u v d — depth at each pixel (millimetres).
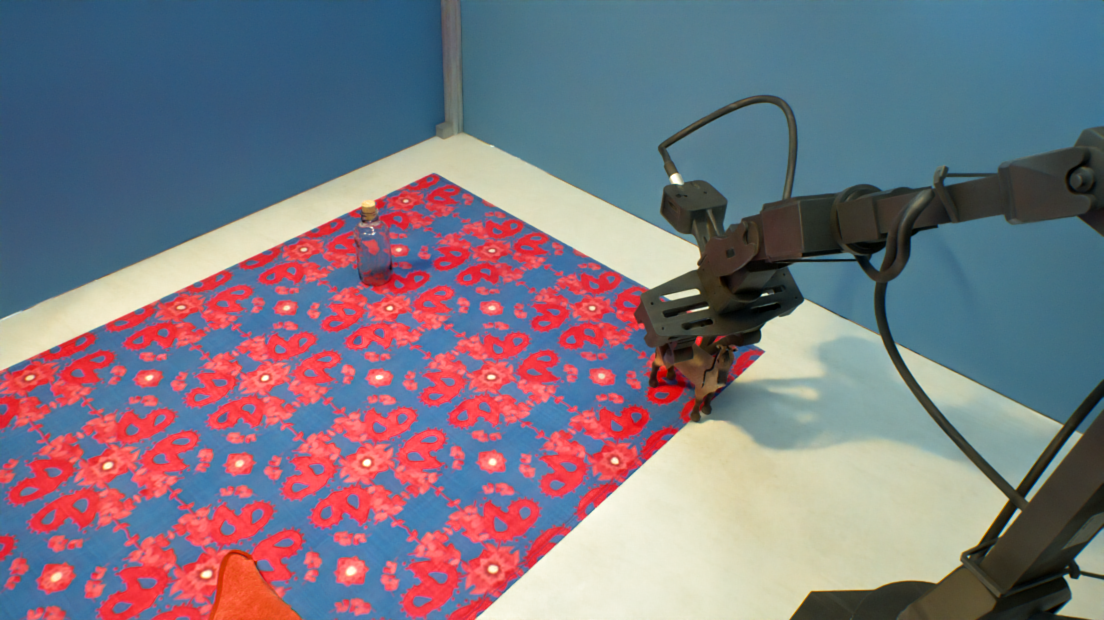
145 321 907
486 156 1228
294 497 734
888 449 812
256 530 706
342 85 1099
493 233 1070
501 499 743
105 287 951
